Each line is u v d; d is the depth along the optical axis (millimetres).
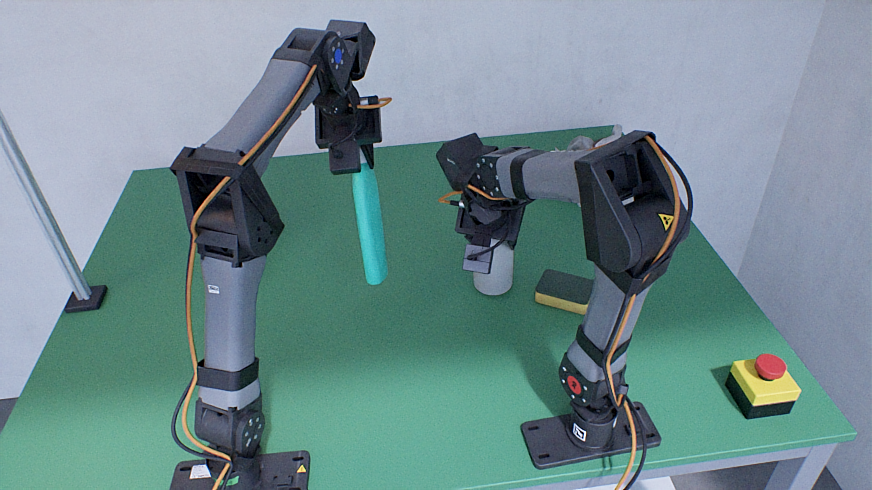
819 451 935
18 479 889
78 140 1617
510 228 1015
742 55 1696
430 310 1134
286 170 1549
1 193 1680
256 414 803
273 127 697
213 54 1528
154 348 1084
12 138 985
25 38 1454
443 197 979
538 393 977
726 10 1615
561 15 1572
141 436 940
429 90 1650
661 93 1737
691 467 915
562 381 865
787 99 1796
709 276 1180
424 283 1194
